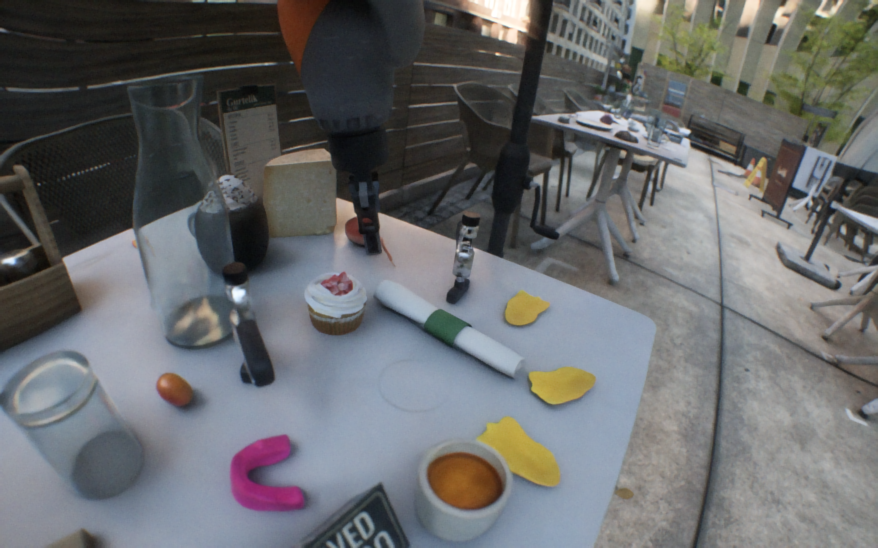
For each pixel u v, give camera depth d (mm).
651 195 3388
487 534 262
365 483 287
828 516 931
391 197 2470
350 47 369
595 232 2670
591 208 2162
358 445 315
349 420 335
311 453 302
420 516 246
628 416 372
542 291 552
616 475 313
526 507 284
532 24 866
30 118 784
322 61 383
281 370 371
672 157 1589
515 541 259
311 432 318
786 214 4827
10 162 626
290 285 490
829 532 888
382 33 354
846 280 2923
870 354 1814
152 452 269
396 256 583
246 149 575
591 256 2333
